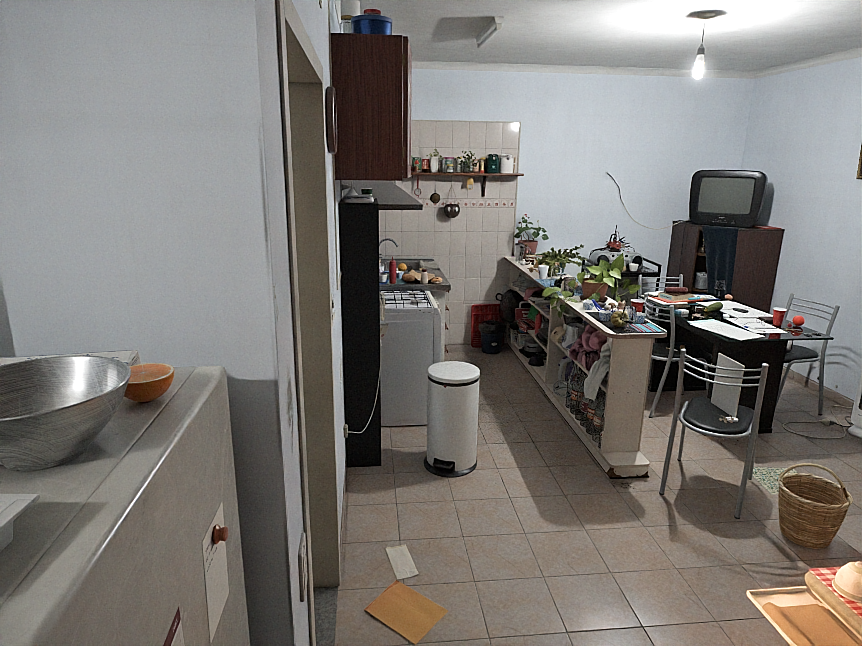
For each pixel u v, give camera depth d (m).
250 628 1.057
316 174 1.999
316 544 2.398
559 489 3.215
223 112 0.818
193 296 0.883
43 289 0.858
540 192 5.409
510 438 3.800
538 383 4.721
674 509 3.043
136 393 0.676
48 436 0.516
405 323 3.741
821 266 4.586
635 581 2.515
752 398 3.833
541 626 2.265
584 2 3.069
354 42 2.491
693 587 2.484
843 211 4.366
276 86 0.967
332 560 2.427
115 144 0.815
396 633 2.222
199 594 0.691
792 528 2.759
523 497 3.136
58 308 0.868
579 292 4.048
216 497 0.774
